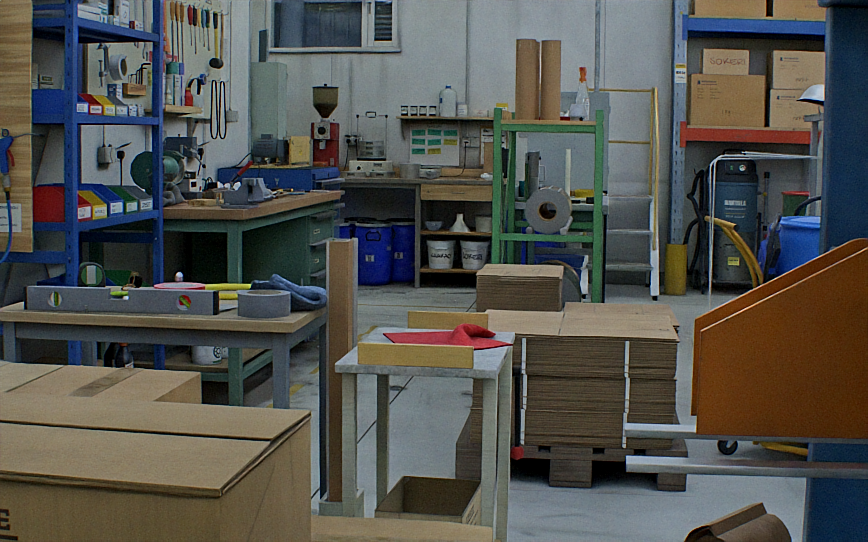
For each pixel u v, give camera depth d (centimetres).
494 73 1026.6
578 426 422.3
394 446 478.6
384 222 992.8
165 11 592.1
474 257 981.8
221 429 117.7
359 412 537.1
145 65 581.4
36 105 425.4
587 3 1010.4
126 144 547.2
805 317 103.2
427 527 241.4
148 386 231.8
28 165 419.4
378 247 990.2
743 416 104.8
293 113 1052.2
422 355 253.0
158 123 502.6
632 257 1028.3
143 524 101.2
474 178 987.9
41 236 487.3
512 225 630.7
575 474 422.9
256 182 520.0
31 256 426.9
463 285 1006.5
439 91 1034.2
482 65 1027.2
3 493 102.9
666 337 417.0
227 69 725.6
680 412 543.9
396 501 292.1
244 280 648.5
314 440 485.8
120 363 492.9
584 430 421.9
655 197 938.9
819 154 649.2
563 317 463.9
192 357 535.9
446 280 1040.0
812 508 137.2
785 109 944.3
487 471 259.4
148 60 572.0
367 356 254.5
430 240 991.8
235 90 743.2
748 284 1017.6
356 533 236.9
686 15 937.6
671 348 415.4
